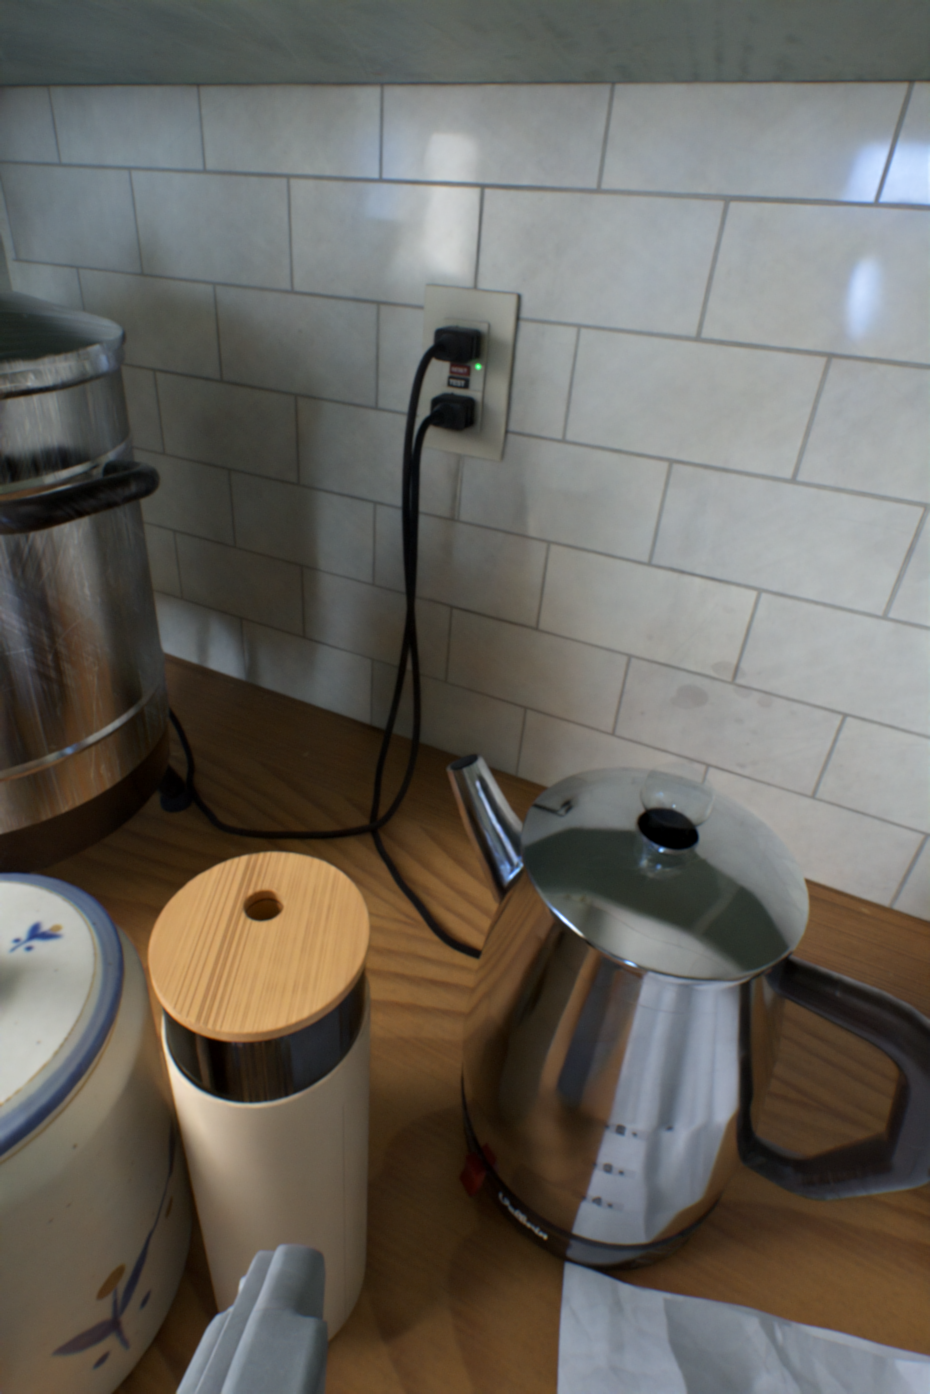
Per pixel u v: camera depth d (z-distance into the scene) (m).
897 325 0.418
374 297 0.547
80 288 0.665
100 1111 0.251
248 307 0.598
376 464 0.606
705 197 0.432
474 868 0.583
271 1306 0.104
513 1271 0.361
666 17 0.288
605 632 0.578
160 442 0.700
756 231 0.428
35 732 0.424
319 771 0.672
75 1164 0.243
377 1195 0.386
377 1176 0.393
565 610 0.586
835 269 0.420
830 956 0.530
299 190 0.538
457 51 0.372
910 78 0.366
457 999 0.485
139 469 0.384
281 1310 0.103
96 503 0.360
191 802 0.626
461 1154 0.405
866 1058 0.465
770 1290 0.360
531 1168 0.331
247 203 0.560
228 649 0.780
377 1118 0.418
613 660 0.586
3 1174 0.228
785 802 0.571
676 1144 0.301
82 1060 0.247
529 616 0.603
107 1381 0.305
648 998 0.278
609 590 0.562
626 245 0.461
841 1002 0.281
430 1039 0.460
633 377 0.491
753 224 0.428
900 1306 0.358
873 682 0.505
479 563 0.602
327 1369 0.327
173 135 0.564
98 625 0.435
